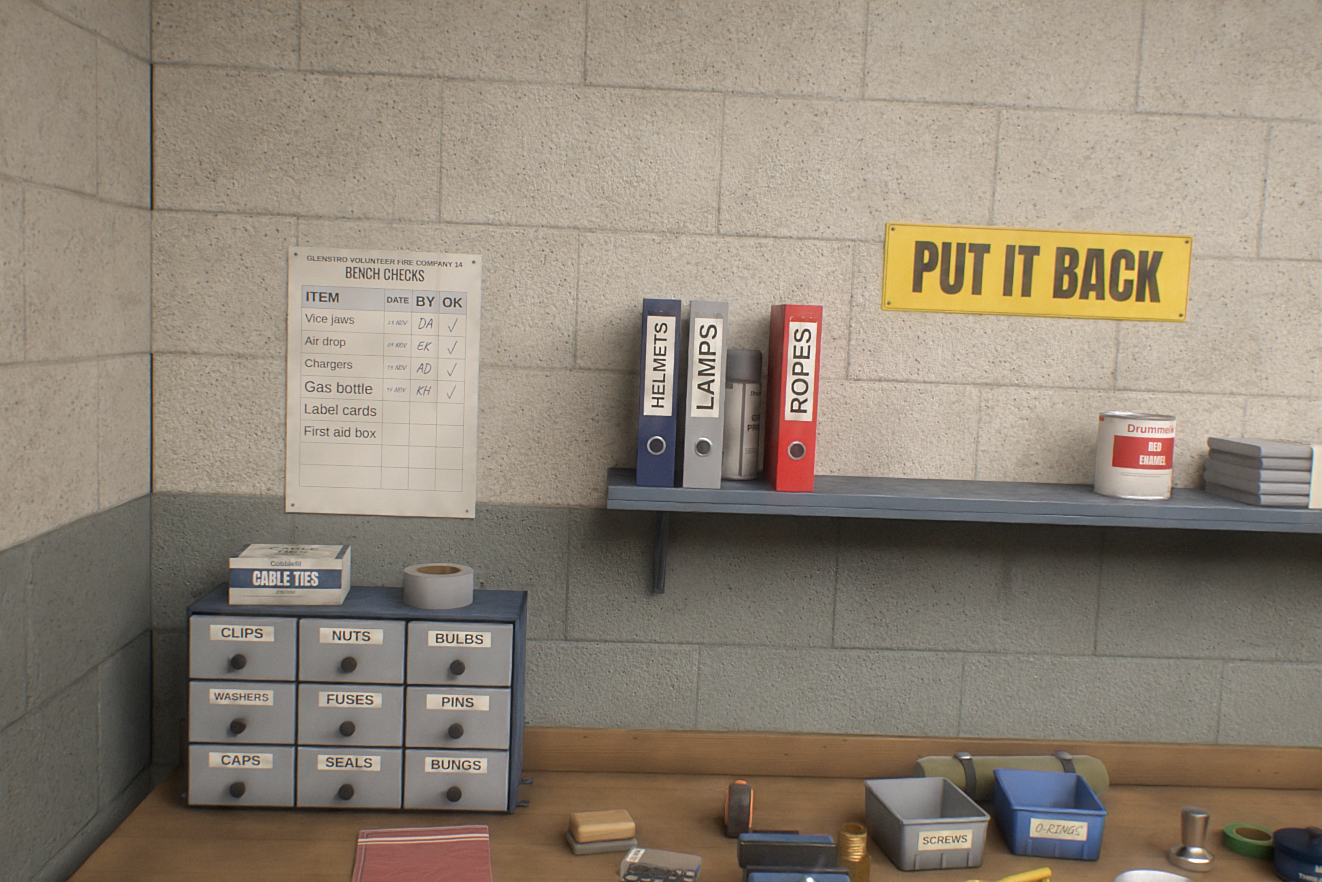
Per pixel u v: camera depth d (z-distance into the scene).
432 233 1.966
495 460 2.005
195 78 1.927
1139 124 2.000
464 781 1.831
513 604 1.900
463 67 1.943
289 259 1.954
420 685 1.823
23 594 1.559
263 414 1.982
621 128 1.963
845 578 2.051
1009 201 2.002
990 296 2.012
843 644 2.062
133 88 1.854
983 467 2.044
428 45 1.938
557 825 1.824
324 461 1.987
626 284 1.988
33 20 1.532
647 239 1.983
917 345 2.018
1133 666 2.088
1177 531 2.070
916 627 2.064
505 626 1.812
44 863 1.654
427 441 1.991
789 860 1.481
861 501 1.814
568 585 2.033
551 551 2.025
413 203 1.960
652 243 1.983
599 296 1.988
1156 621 2.082
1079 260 2.013
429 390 1.984
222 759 1.811
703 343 1.783
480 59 1.943
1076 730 2.095
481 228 1.970
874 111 1.979
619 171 1.970
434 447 1.993
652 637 2.046
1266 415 2.056
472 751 1.829
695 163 1.974
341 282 1.961
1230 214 2.021
